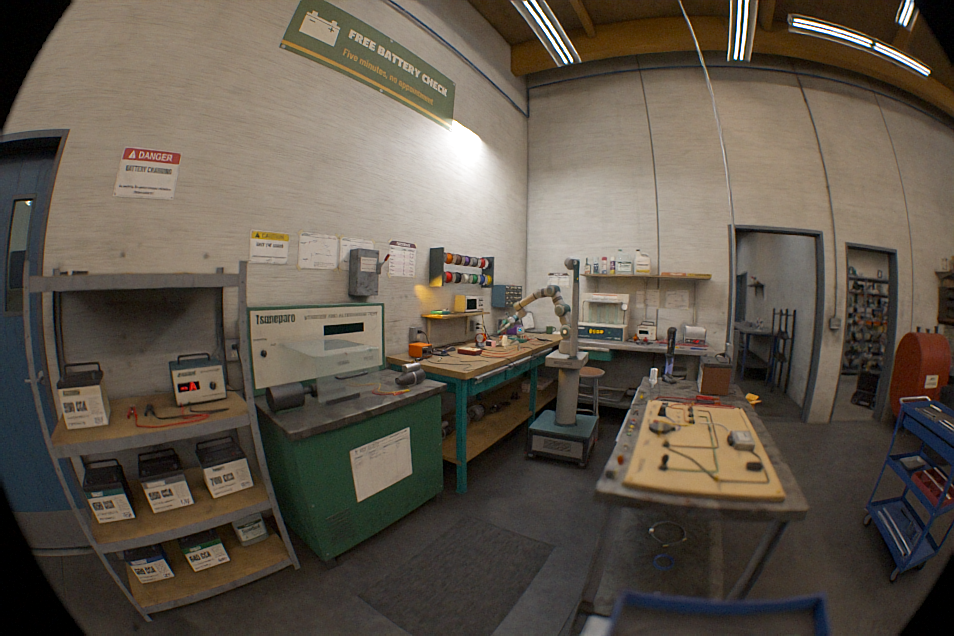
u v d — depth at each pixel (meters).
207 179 1.111
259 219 1.417
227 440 1.257
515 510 1.825
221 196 1.200
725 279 3.004
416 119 2.364
